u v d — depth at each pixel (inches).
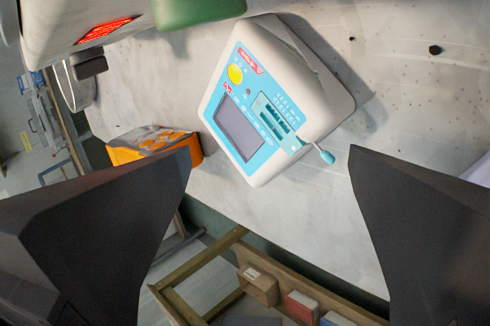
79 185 2.47
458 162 3.94
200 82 8.80
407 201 2.45
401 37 3.86
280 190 8.20
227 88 6.18
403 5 3.54
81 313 2.14
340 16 4.51
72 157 87.11
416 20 3.51
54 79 64.14
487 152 3.31
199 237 114.03
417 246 2.25
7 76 72.24
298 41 5.29
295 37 5.32
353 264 7.14
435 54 3.49
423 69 3.82
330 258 7.80
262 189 8.88
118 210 2.76
